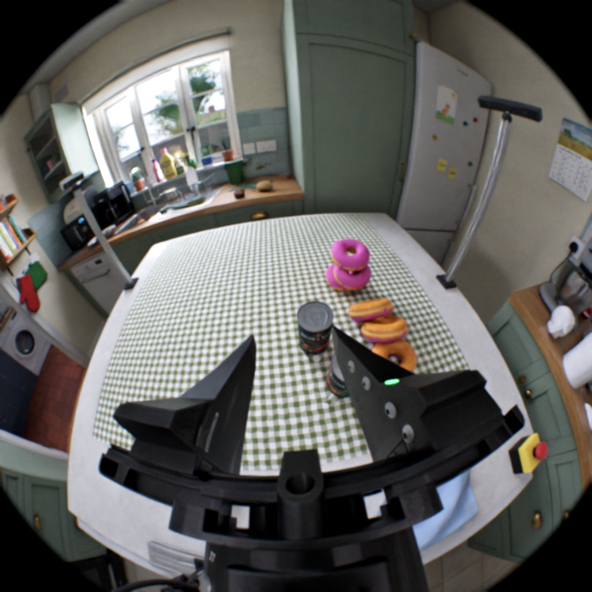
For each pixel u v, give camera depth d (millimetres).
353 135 676
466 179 755
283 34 376
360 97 521
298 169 921
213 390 65
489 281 859
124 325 471
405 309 456
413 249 642
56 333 766
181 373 371
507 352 407
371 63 370
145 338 436
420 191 853
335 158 769
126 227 1040
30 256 504
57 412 759
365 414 74
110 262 965
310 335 330
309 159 761
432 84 366
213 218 946
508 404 232
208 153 1104
